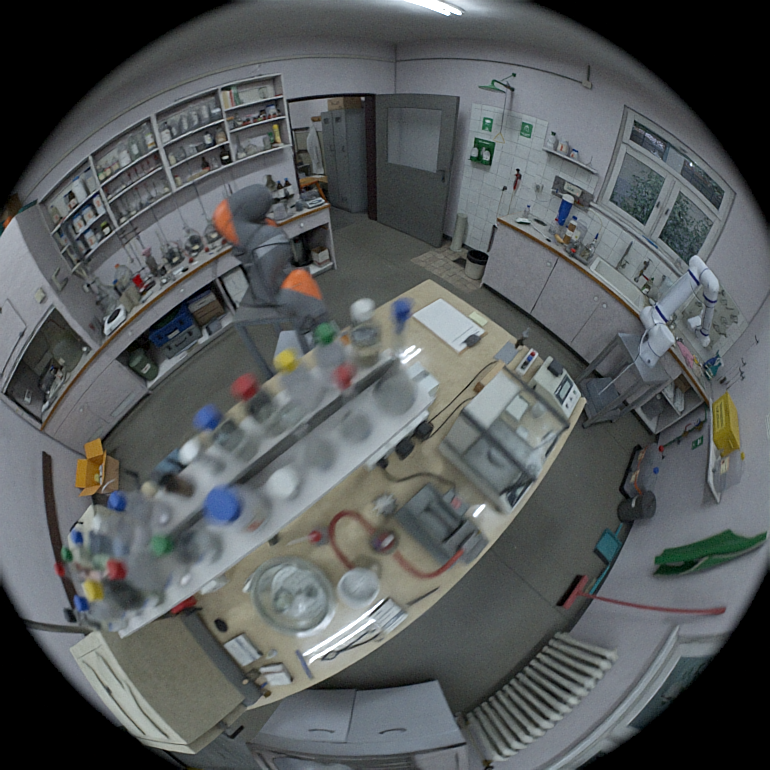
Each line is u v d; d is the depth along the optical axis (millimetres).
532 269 1948
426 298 1306
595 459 1658
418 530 770
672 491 1043
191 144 1048
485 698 820
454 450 830
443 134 1711
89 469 1370
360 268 2737
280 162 1884
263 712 714
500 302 2487
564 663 731
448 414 989
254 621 605
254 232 668
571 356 2161
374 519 807
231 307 2136
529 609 1169
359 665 1036
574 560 1298
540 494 1566
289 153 1854
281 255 732
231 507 304
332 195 3518
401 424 486
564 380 990
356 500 838
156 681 169
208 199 1695
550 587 1227
